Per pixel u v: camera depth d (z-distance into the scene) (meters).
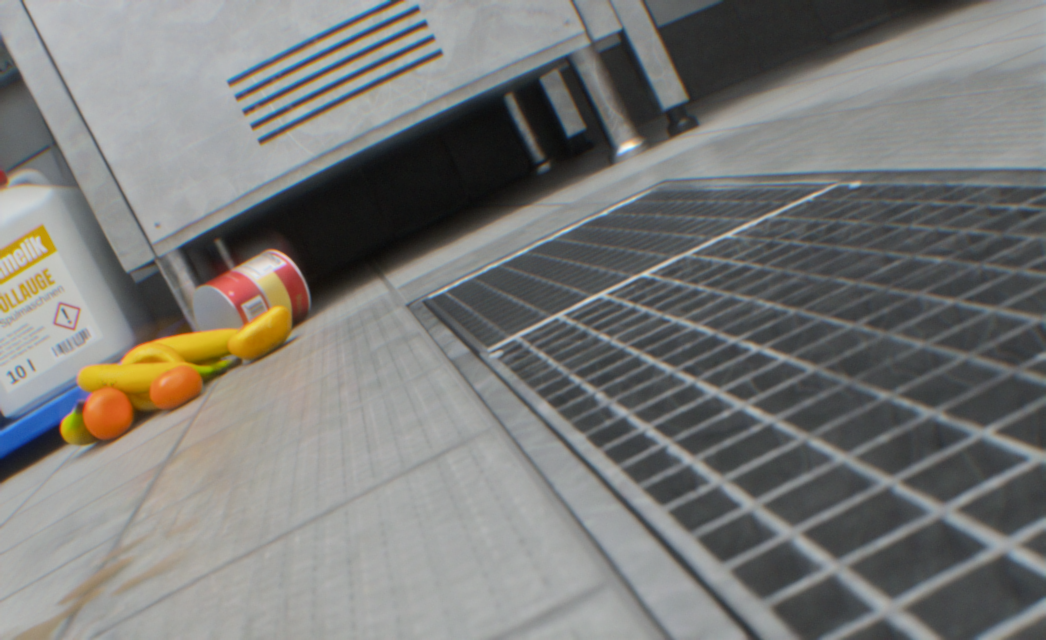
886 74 1.083
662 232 0.746
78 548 0.694
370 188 2.126
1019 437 0.249
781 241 0.541
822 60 1.714
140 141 1.347
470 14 1.336
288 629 0.356
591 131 2.126
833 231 0.527
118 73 1.318
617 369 0.463
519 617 0.281
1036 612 0.180
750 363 0.391
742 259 0.552
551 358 0.534
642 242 0.746
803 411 0.320
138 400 1.262
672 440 0.346
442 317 0.855
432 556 0.353
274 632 0.360
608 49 2.081
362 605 0.344
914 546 0.227
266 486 0.575
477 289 0.917
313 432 0.649
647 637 0.240
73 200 1.522
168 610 0.449
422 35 1.339
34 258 1.465
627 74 2.097
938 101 0.751
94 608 0.519
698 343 0.437
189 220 1.383
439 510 0.393
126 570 0.560
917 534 0.227
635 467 0.347
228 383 1.157
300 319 1.412
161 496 0.712
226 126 1.352
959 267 0.377
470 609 0.301
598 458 0.363
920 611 0.204
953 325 0.342
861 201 0.546
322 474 0.536
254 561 0.452
